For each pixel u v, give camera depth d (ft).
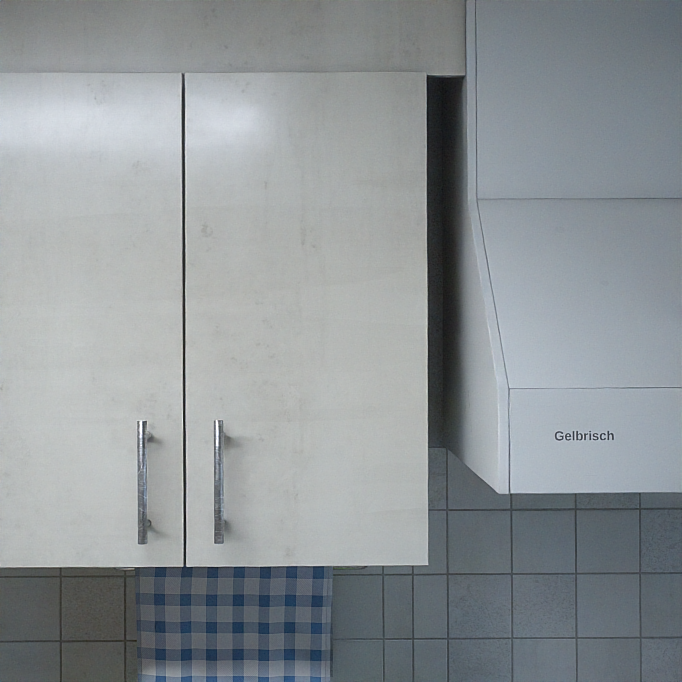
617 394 4.065
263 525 4.902
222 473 4.762
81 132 4.908
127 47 4.980
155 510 4.899
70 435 4.899
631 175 4.957
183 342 4.926
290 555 4.901
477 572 6.078
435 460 6.081
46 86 4.908
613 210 4.890
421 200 4.916
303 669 5.778
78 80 4.910
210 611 5.755
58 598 6.062
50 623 6.061
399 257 4.914
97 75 4.910
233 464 4.903
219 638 5.760
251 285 4.908
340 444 4.906
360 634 6.072
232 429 4.904
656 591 6.085
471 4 4.958
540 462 4.062
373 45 4.987
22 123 4.907
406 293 4.913
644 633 6.083
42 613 6.061
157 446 4.901
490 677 6.075
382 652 6.075
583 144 4.957
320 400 4.907
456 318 5.416
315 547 4.902
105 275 4.904
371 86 4.918
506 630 6.077
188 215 4.909
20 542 4.894
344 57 4.986
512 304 4.414
